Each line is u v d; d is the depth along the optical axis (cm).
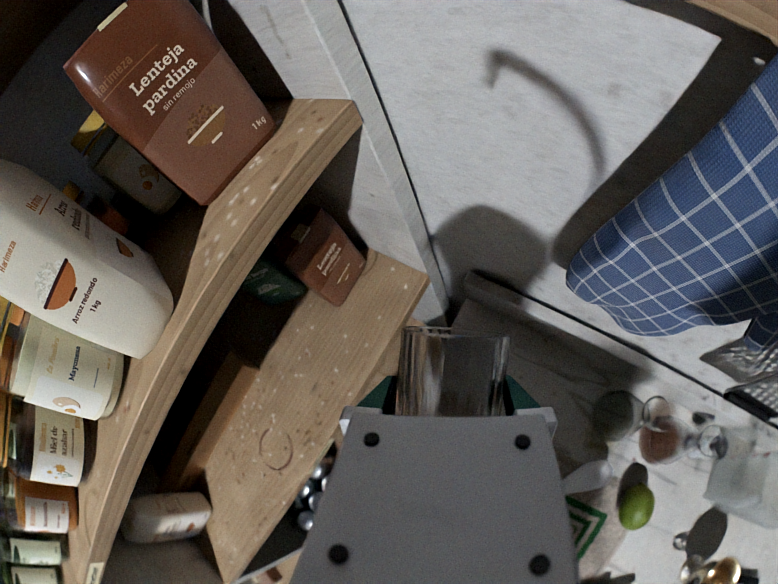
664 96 9.9
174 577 27.1
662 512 23.1
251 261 20.0
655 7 6.6
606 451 31.8
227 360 48.4
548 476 7.5
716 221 8.4
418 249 42.5
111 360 16.0
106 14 20.6
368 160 28.7
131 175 19.5
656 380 29.0
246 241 19.0
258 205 19.1
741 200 6.6
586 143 16.5
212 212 21.2
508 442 9.3
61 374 11.7
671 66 8.3
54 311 10.1
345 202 42.4
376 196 34.9
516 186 25.2
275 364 50.6
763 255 6.7
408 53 19.2
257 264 43.9
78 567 10.2
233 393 46.9
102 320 13.0
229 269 18.6
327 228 41.4
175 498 36.3
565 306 37.3
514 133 20.2
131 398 16.0
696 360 23.6
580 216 22.6
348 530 7.0
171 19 11.9
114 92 11.7
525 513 6.6
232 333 57.3
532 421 9.9
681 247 11.2
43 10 9.6
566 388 38.5
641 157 14.0
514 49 14.3
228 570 34.3
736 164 6.0
